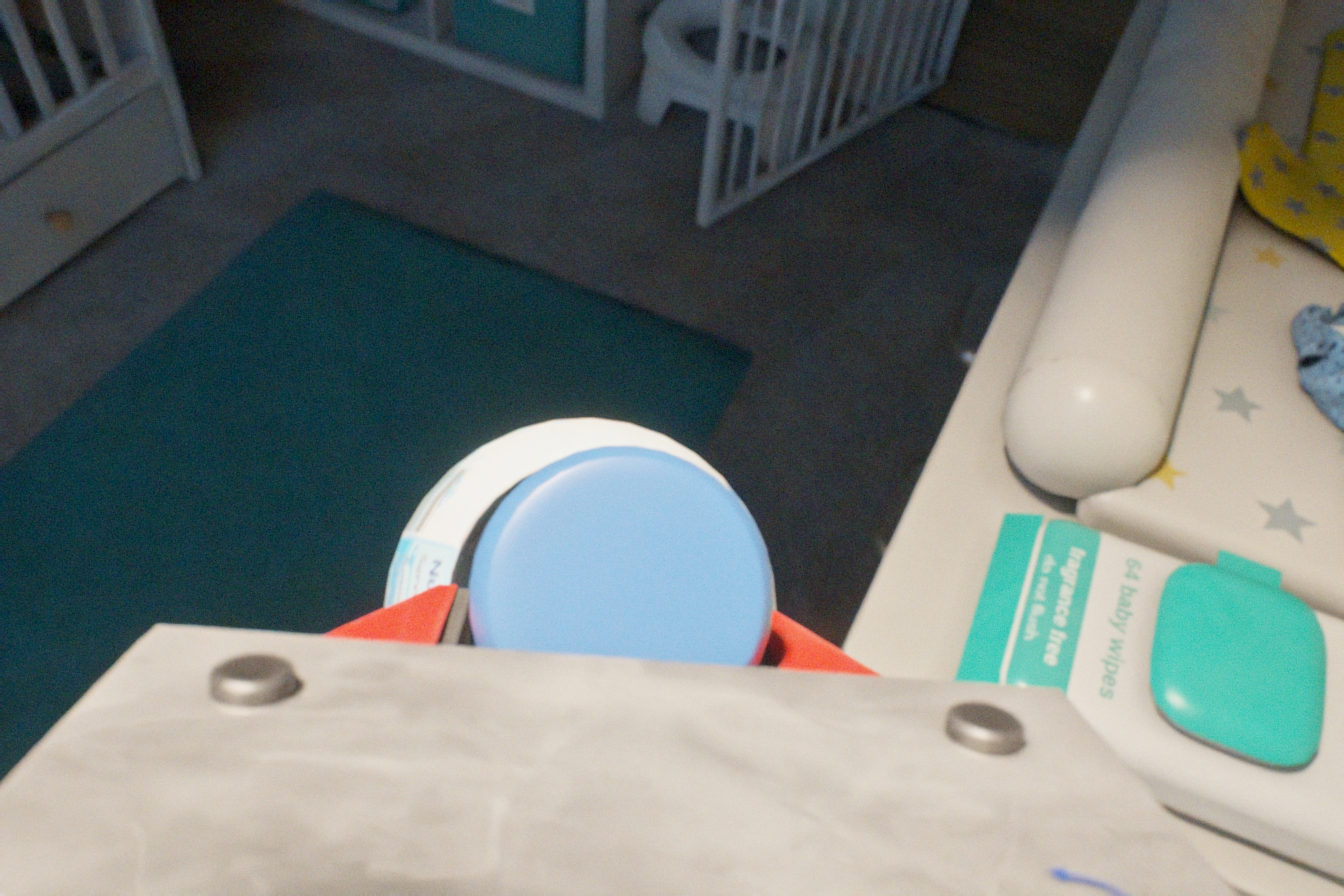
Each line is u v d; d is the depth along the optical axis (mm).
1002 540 493
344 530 1537
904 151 2231
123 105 1791
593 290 1898
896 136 2262
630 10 2131
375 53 2292
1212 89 646
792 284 1951
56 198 1734
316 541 1522
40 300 1775
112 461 1577
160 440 1608
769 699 90
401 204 1998
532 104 2225
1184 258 550
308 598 1465
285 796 70
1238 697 418
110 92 1751
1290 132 706
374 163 2065
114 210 1850
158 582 1461
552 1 2095
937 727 88
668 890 65
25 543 1482
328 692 83
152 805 67
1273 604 446
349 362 1734
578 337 1811
